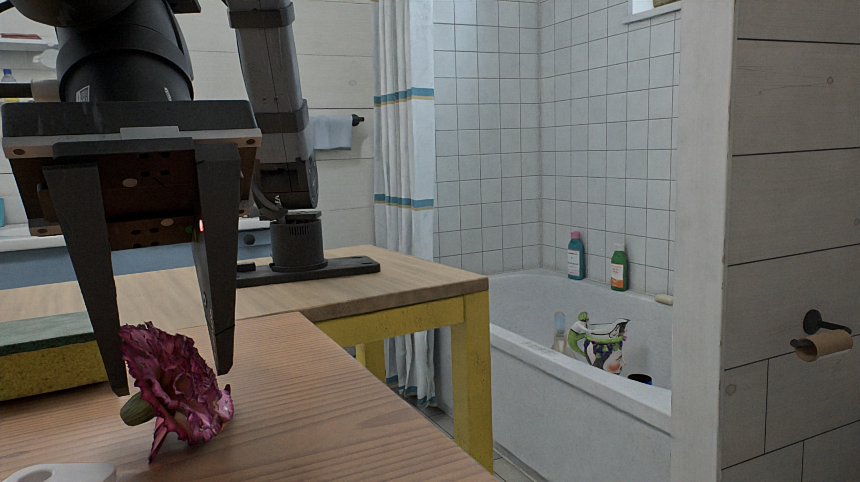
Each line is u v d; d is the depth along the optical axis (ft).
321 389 1.098
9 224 6.545
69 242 0.829
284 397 1.070
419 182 7.190
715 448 3.871
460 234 9.013
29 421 1.019
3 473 0.855
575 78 8.582
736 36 3.487
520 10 8.993
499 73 8.968
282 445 0.896
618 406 4.863
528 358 5.911
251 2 1.965
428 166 7.272
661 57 7.231
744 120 3.639
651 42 7.340
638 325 7.683
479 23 8.726
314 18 7.735
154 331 0.924
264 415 1.000
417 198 7.175
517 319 9.158
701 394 3.920
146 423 0.990
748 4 3.533
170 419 0.856
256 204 2.347
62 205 0.818
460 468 0.813
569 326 8.769
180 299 2.141
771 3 3.614
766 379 4.029
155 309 2.016
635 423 4.772
